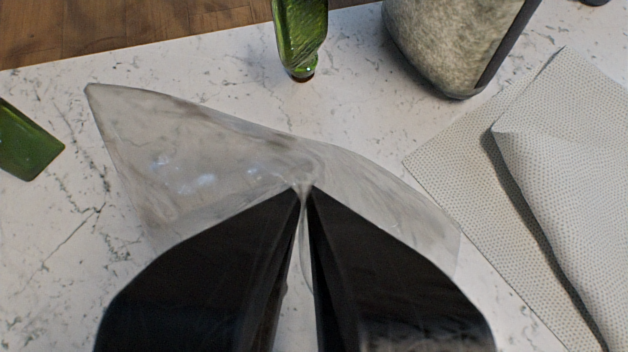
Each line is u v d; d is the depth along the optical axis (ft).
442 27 0.644
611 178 0.688
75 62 0.839
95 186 0.730
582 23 0.848
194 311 0.184
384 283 0.219
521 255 0.661
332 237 0.280
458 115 0.770
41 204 0.719
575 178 0.660
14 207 0.718
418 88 0.795
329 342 0.302
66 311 0.647
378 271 0.233
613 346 0.586
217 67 0.826
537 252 0.662
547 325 0.619
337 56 0.829
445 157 0.732
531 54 0.820
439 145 0.741
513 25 0.575
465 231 0.679
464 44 0.632
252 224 0.292
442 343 0.181
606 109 0.748
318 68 0.819
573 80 0.770
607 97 0.751
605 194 0.673
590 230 0.633
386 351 0.179
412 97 0.787
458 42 0.638
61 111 0.793
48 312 0.647
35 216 0.710
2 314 0.648
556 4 0.870
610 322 0.584
